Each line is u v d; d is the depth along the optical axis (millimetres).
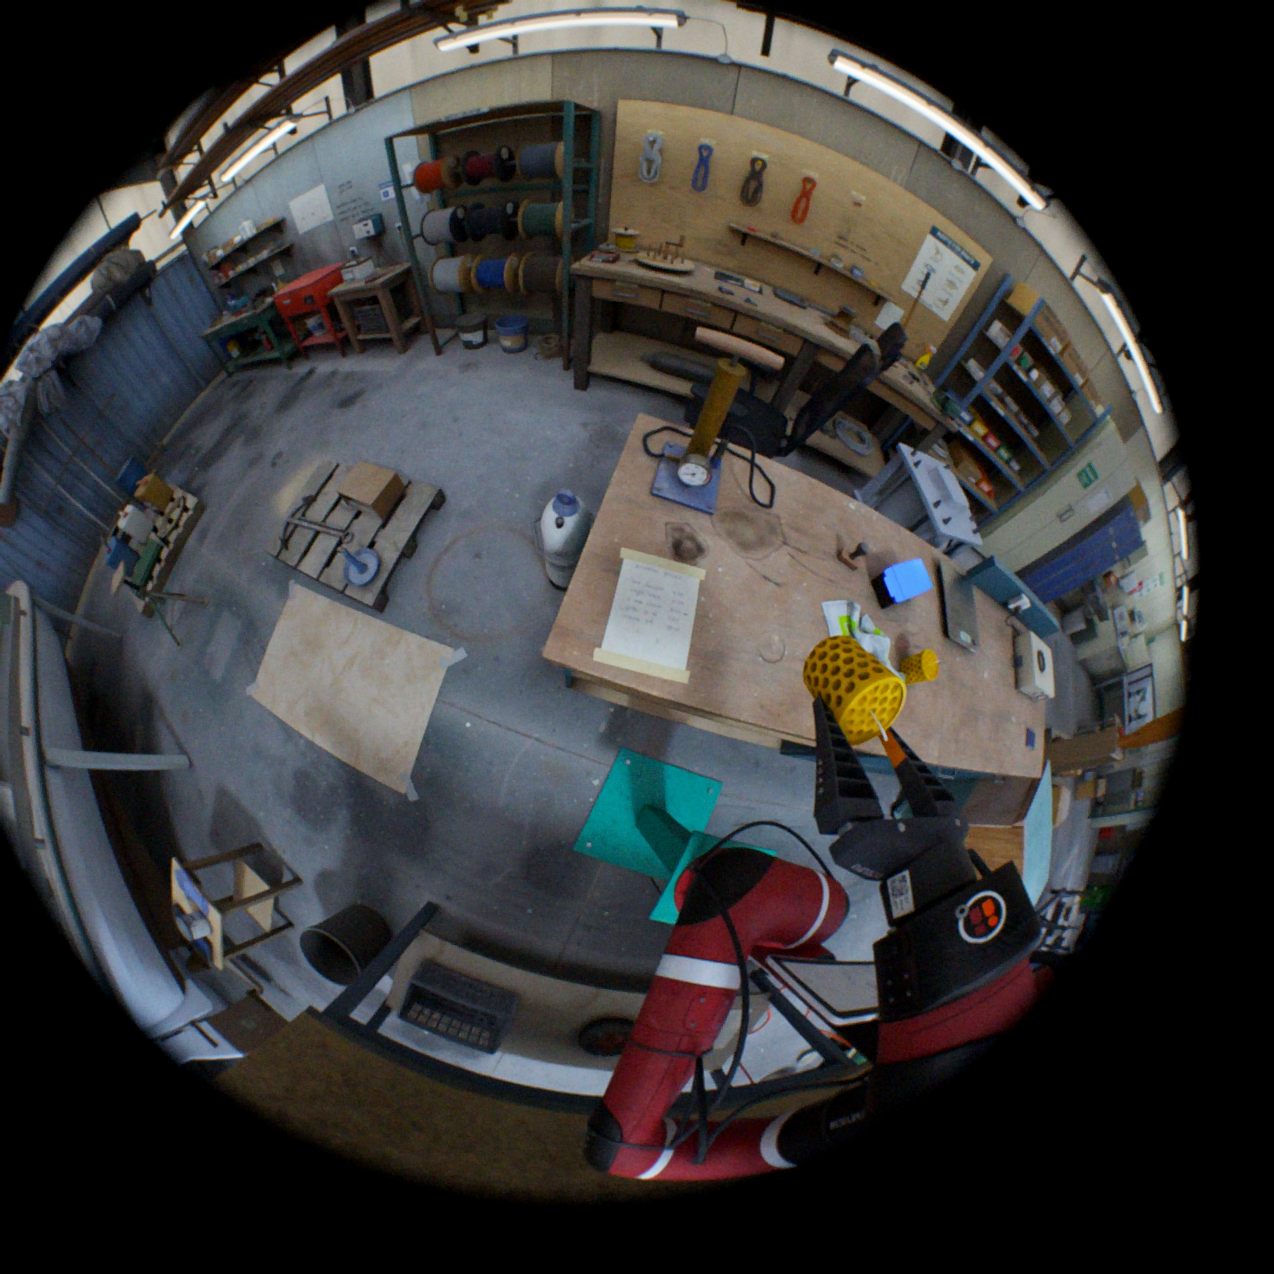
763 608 616
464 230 1453
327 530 1538
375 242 1691
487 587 1588
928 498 855
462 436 1964
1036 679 432
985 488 1410
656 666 571
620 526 675
